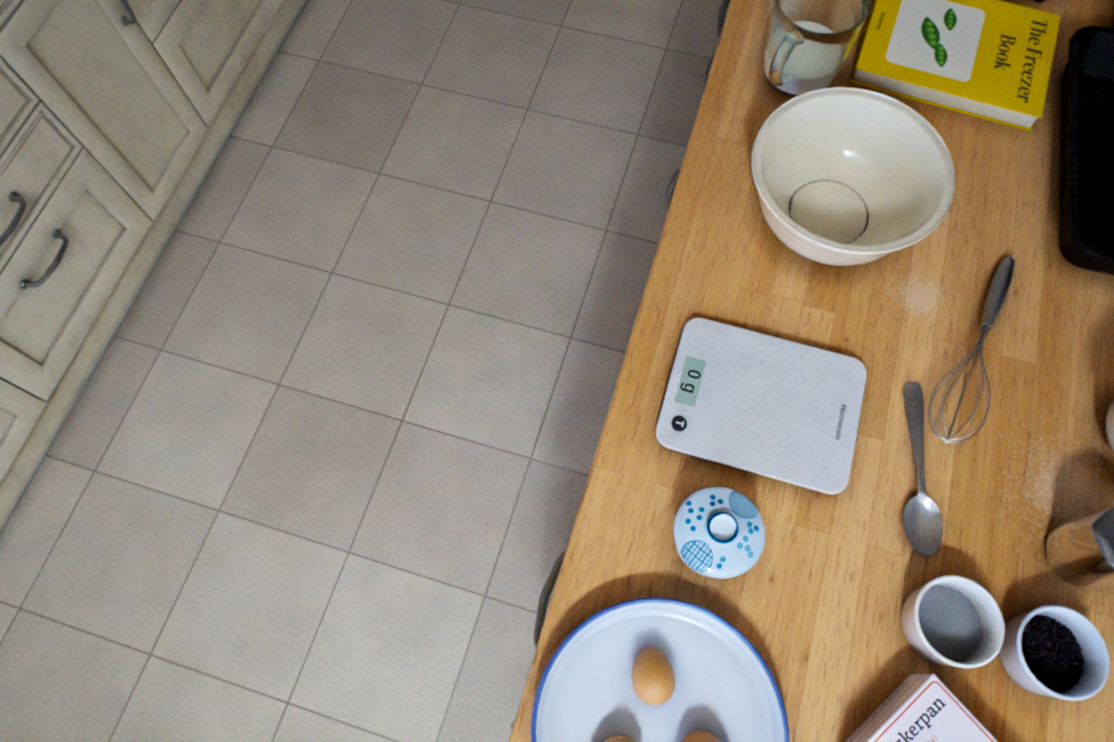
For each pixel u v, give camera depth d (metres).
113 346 1.959
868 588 0.820
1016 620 0.778
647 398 0.908
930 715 0.723
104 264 1.798
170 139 1.908
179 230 2.087
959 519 0.846
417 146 2.177
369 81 2.270
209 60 1.968
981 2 1.094
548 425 1.854
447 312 1.975
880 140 0.966
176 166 1.943
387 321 1.969
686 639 0.797
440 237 2.061
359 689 1.639
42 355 1.700
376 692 1.636
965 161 1.026
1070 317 0.936
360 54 2.310
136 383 1.919
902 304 0.947
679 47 2.294
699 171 1.029
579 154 2.154
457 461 1.825
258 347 1.949
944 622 0.795
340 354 1.937
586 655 0.793
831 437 0.866
